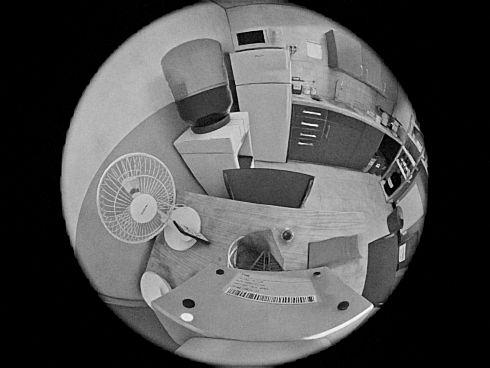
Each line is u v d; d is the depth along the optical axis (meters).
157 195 0.242
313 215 0.394
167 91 0.372
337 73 0.669
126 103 0.197
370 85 0.407
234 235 0.401
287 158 1.532
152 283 0.243
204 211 0.481
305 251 0.320
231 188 0.571
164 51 0.195
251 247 0.257
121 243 0.230
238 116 0.544
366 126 0.702
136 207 0.182
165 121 0.433
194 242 0.388
